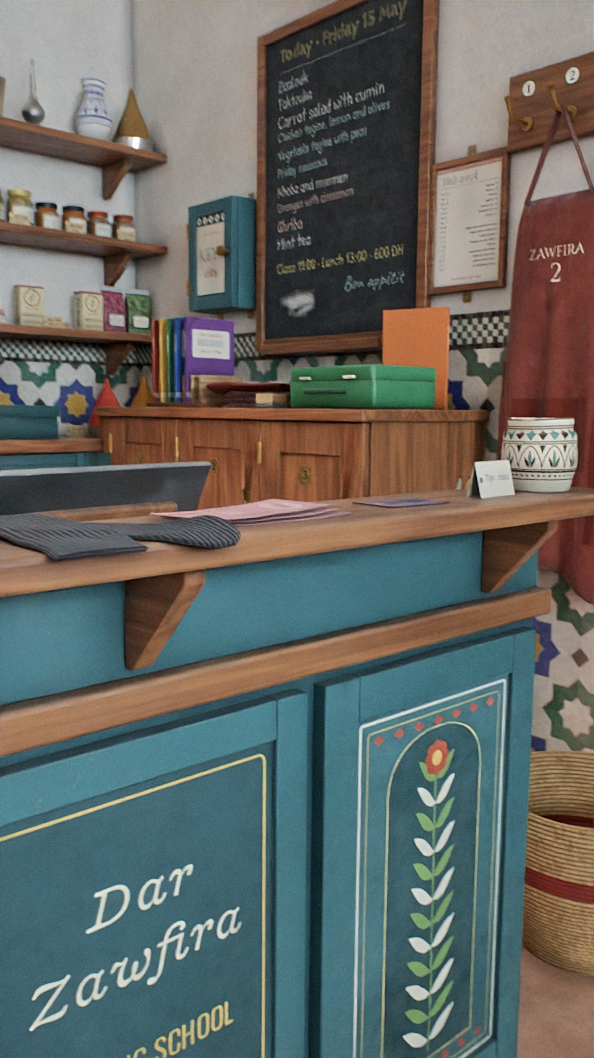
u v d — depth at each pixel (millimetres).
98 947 764
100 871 758
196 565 660
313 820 941
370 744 974
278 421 1933
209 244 2558
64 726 710
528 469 1041
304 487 1896
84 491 858
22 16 2673
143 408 2299
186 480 944
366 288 2228
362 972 1007
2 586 560
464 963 1143
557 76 1787
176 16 2732
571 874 1511
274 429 1943
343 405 1848
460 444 1954
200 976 845
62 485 836
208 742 815
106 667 751
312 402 1924
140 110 2915
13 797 690
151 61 2848
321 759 924
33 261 2776
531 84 1831
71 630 725
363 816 979
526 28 1856
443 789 1073
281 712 871
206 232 2563
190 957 835
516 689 1145
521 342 1856
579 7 1766
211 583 816
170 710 779
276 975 906
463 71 1980
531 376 1853
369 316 2229
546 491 1045
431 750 1049
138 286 3010
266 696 880
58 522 674
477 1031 1180
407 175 2103
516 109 1862
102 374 2973
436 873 1081
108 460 2481
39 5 2704
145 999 804
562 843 1506
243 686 831
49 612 710
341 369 1844
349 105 2219
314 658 890
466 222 1993
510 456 1055
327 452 1827
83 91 2827
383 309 2193
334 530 752
